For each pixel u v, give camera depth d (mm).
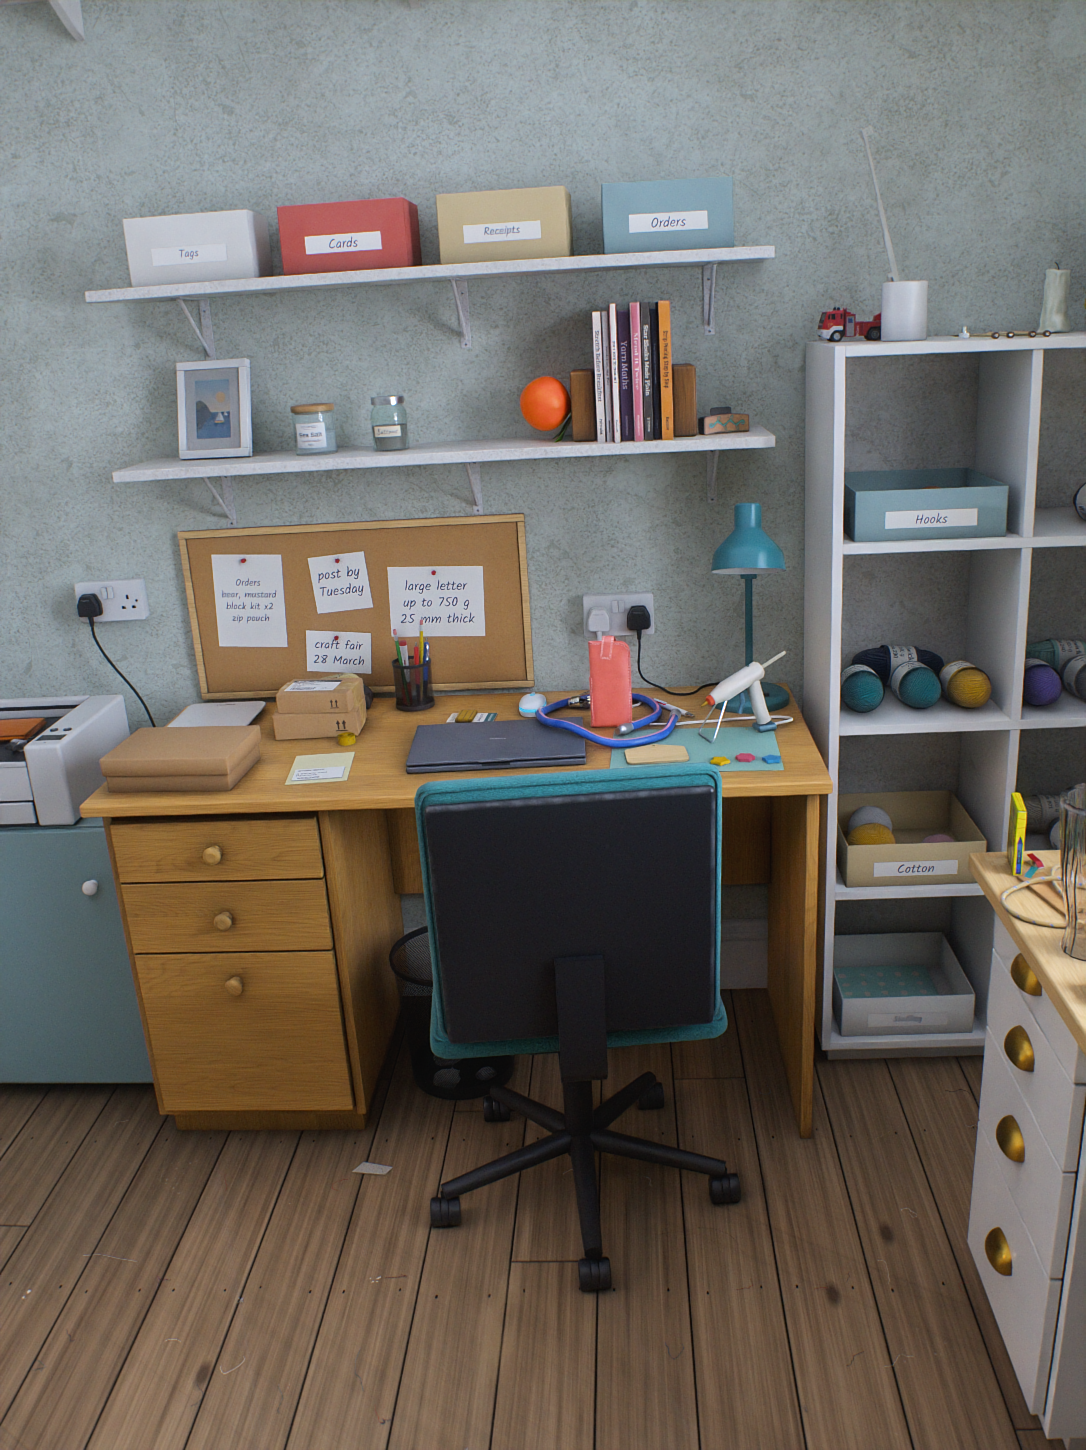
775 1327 1871
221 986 2260
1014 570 2189
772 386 2411
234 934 2222
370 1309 1955
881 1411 1709
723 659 2598
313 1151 2349
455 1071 2455
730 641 2585
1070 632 2506
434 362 2430
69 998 2460
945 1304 1891
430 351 2423
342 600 2582
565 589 2567
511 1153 2154
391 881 2695
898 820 2623
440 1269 2033
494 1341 1878
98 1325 1942
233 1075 2323
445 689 2632
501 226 2148
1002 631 2276
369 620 2595
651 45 2222
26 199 2364
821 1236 2054
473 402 2451
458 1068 2452
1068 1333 1525
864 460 2415
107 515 2564
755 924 2784
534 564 2553
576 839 1691
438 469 2499
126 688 2689
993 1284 1773
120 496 2550
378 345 2424
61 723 2420
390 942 2658
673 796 1673
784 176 2284
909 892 2368
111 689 2692
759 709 2267
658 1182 2211
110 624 2643
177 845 2169
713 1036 1899
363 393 2456
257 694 2658
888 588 2496
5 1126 2466
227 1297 1992
